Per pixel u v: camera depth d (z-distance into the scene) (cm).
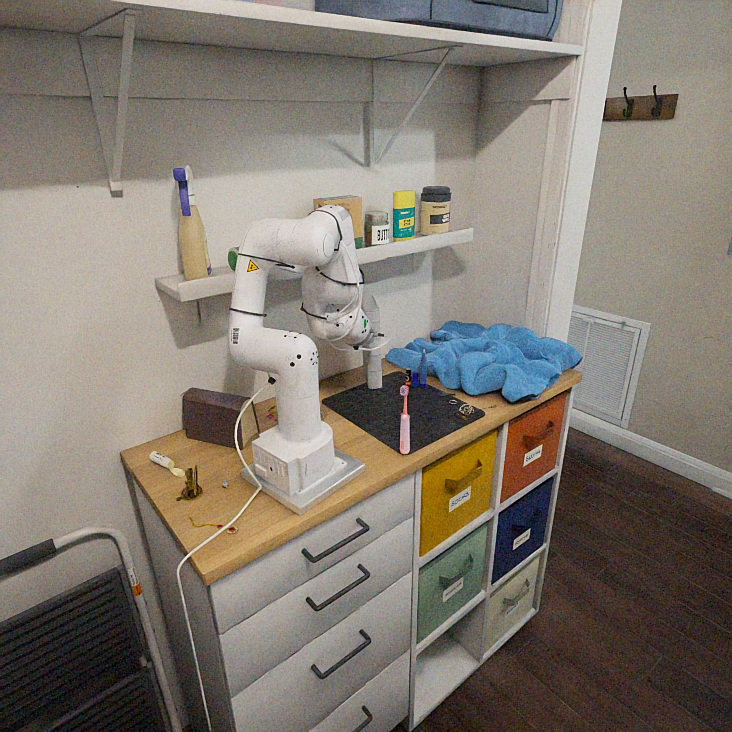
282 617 98.4
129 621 117.8
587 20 120.3
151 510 107.2
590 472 256.9
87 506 112.5
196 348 117.0
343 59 115.9
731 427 232.3
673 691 159.1
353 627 114.3
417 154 140.2
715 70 202.7
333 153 123.7
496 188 151.9
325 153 122.4
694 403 241.5
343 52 109.7
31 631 105.6
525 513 153.1
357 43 97.9
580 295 270.5
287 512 94.1
